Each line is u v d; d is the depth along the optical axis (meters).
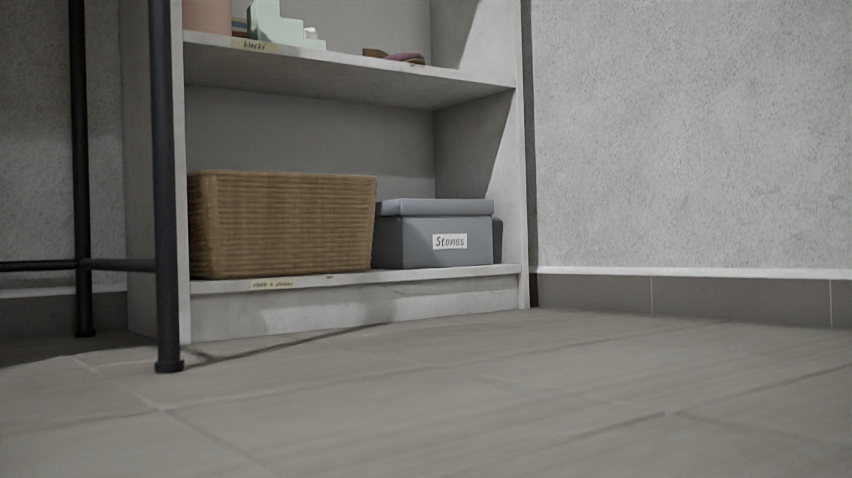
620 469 0.427
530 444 0.485
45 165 1.215
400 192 1.611
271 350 0.973
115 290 1.266
